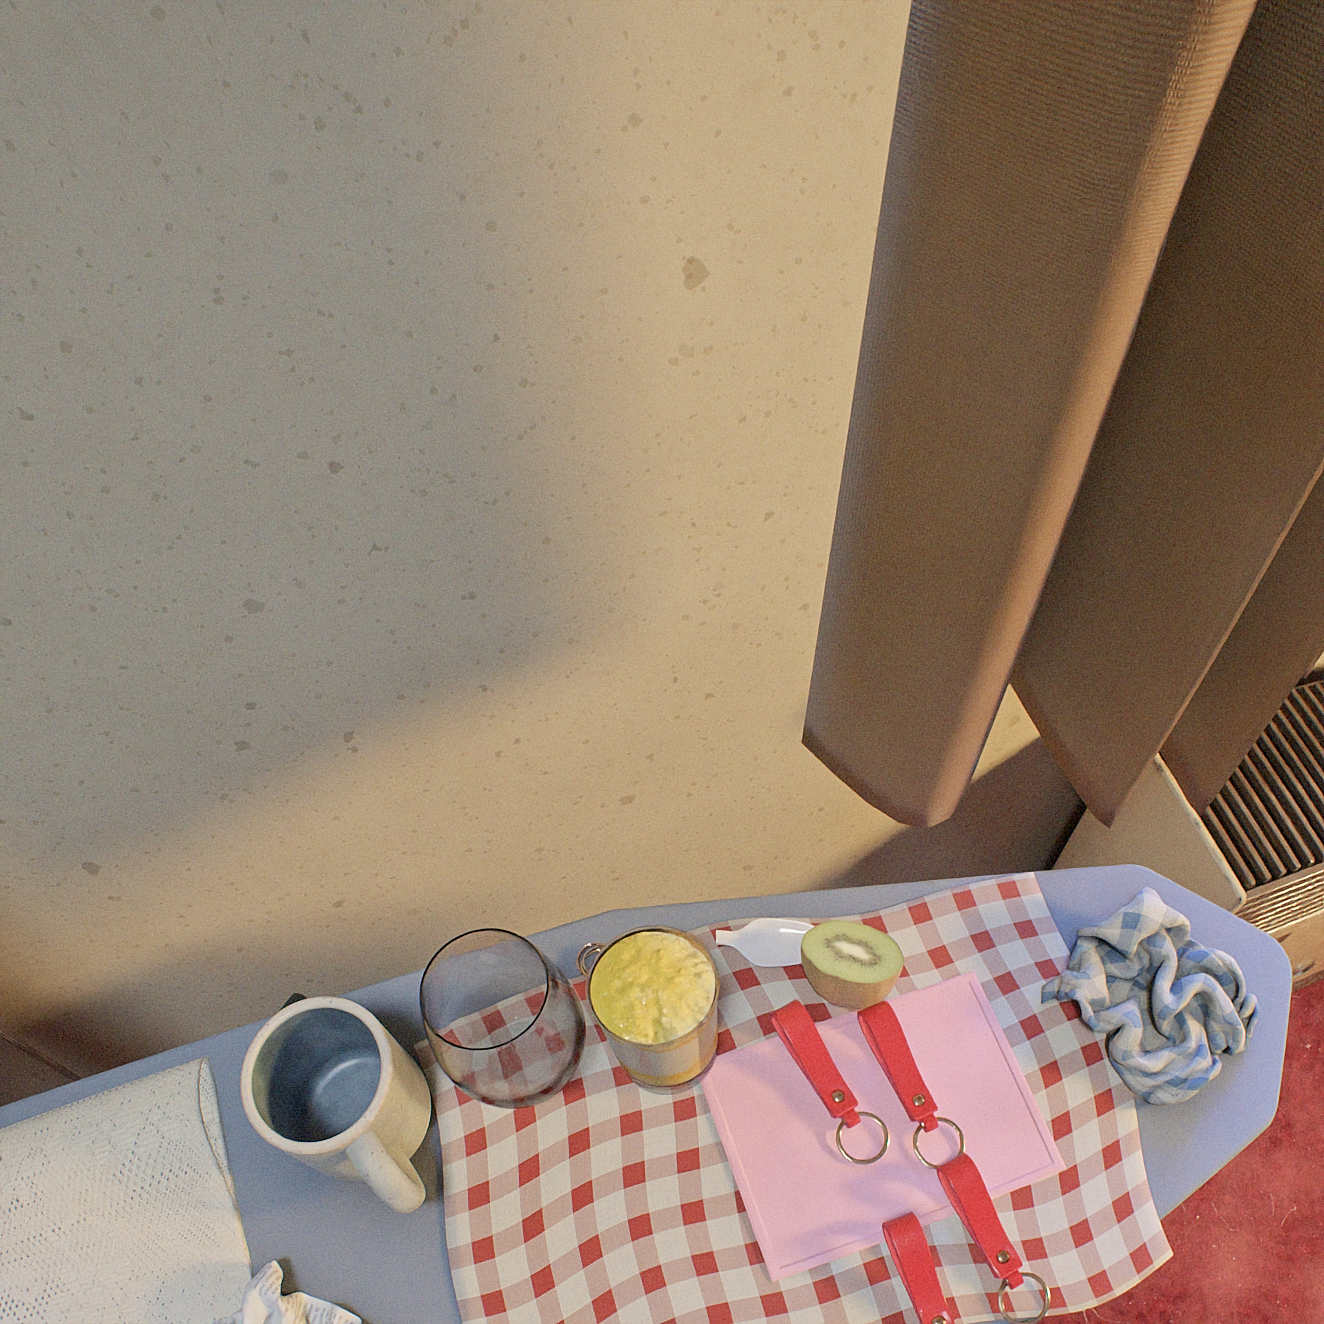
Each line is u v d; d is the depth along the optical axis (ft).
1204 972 1.807
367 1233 1.630
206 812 1.934
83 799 1.738
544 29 0.889
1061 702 1.336
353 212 1.003
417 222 1.047
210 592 1.459
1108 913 1.918
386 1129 1.516
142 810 1.843
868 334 0.799
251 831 2.049
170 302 1.010
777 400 1.529
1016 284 0.639
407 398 1.292
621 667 2.031
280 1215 1.639
